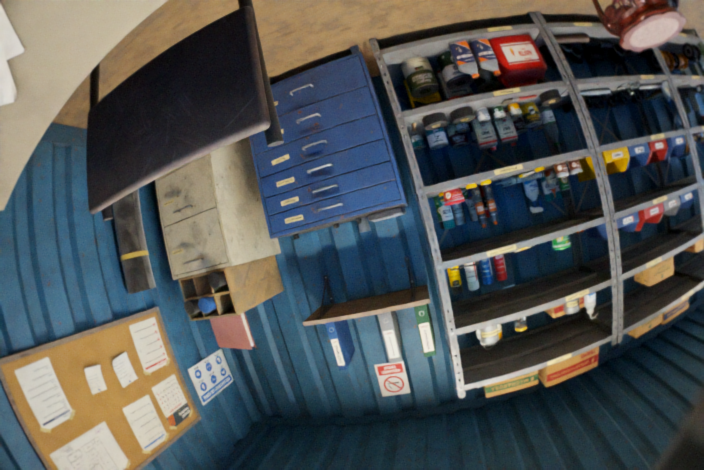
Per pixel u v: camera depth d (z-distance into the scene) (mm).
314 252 1934
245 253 1559
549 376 1325
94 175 360
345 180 1410
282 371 2069
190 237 1469
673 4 334
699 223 1113
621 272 1102
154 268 1577
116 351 1112
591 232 1411
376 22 1194
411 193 1794
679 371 881
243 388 2062
